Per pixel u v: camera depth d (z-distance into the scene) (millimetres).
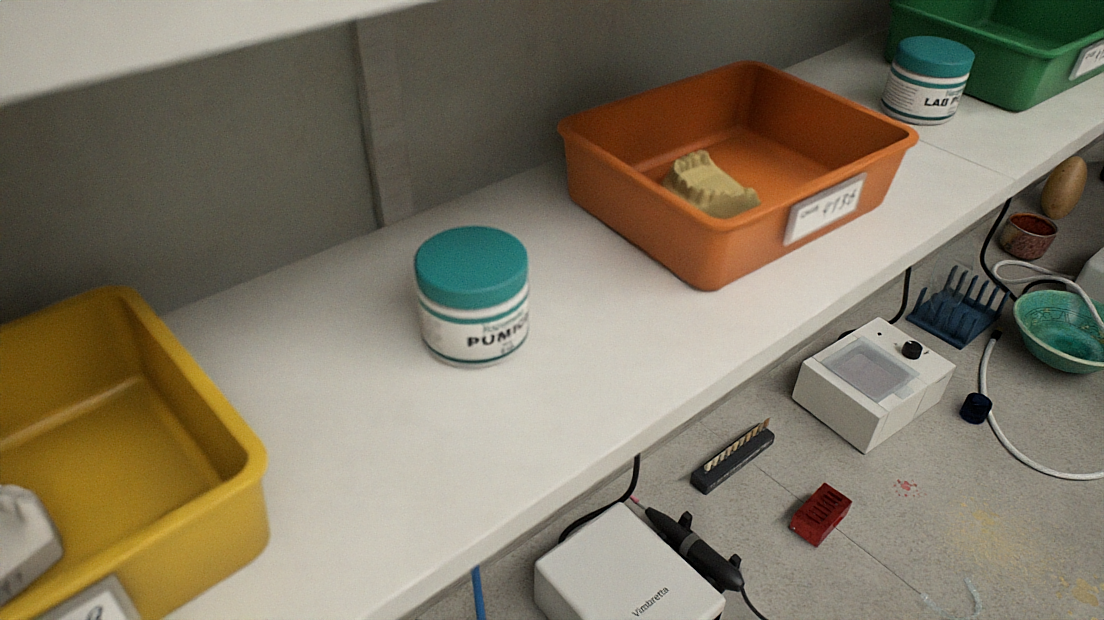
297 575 329
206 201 451
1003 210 1181
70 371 383
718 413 1041
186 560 299
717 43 682
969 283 1270
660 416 402
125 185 417
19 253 400
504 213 544
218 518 298
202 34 164
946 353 1140
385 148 498
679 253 474
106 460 369
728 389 440
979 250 1342
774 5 708
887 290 1252
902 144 510
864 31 834
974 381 1097
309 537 343
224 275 483
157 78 400
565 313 463
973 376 1105
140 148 412
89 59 152
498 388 414
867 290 505
